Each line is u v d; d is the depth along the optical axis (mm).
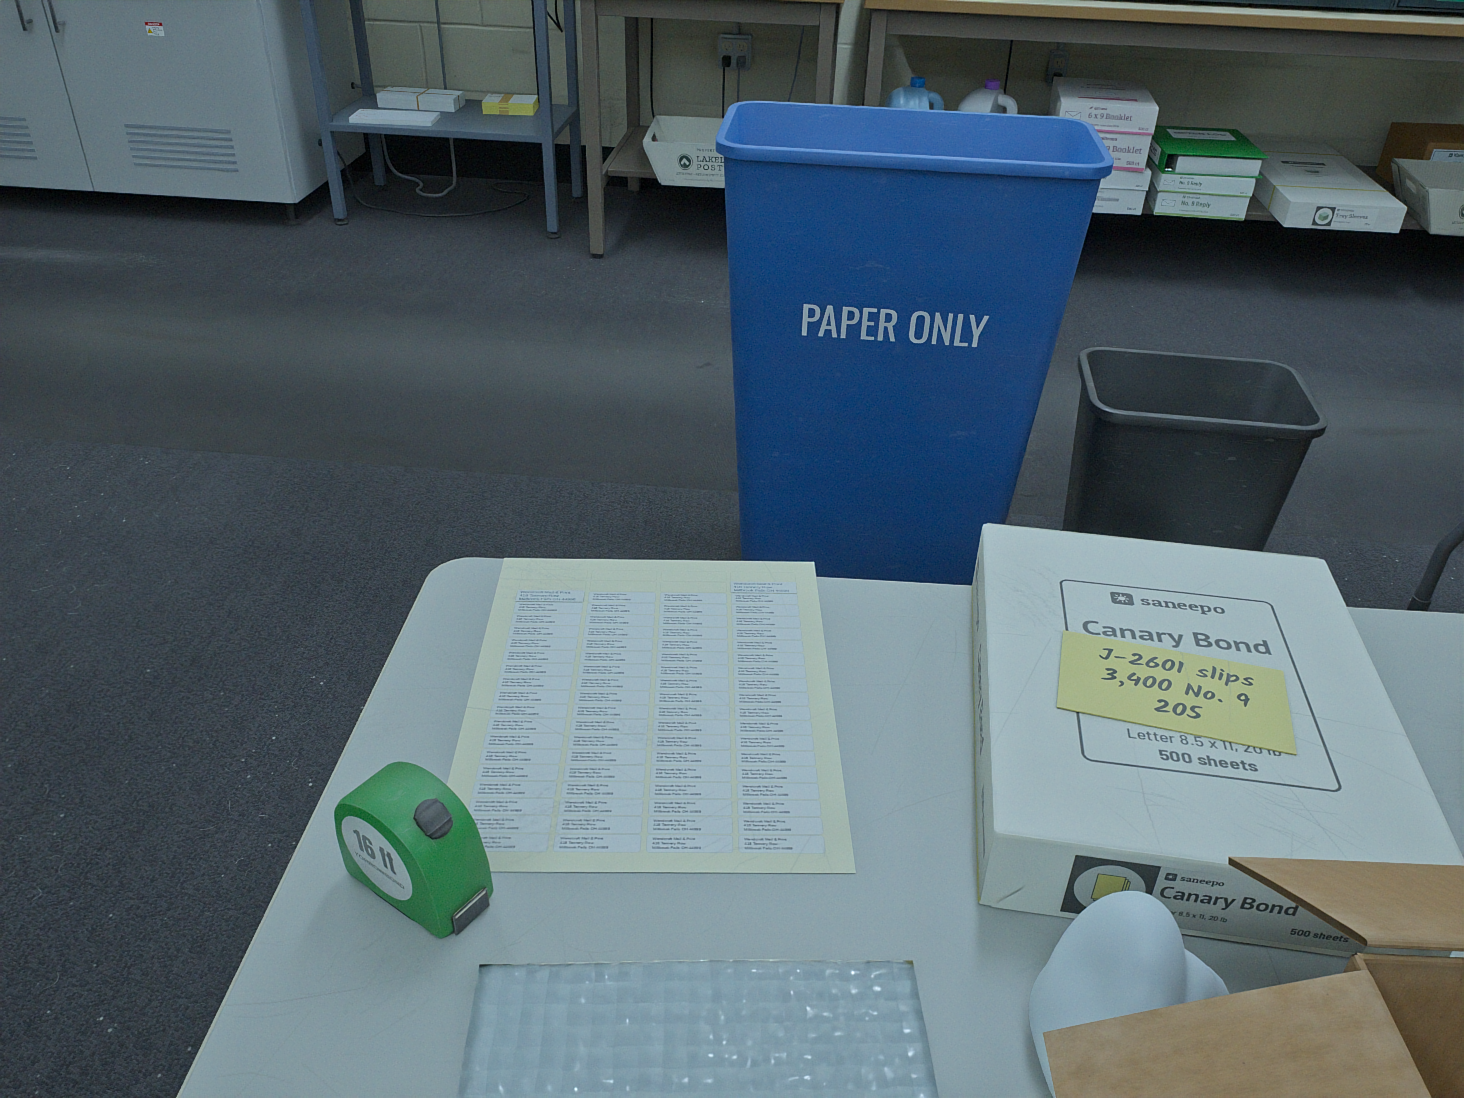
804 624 767
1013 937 566
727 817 625
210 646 1902
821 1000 535
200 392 2647
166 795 1630
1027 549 755
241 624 1952
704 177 3273
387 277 3257
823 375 1857
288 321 2988
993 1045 518
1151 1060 376
